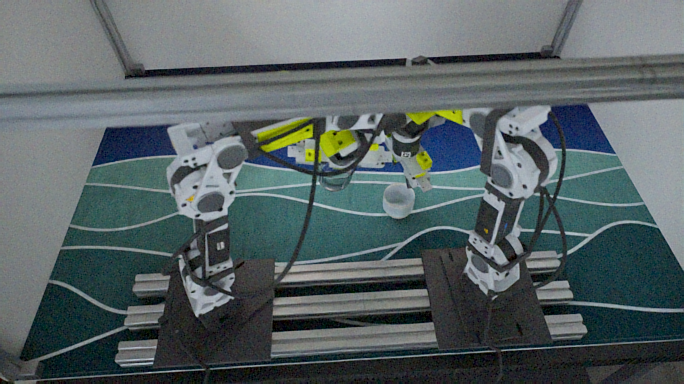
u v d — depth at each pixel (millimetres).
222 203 671
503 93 409
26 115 397
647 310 989
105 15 1339
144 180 1231
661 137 1093
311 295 1020
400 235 1114
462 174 1231
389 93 392
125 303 1013
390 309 961
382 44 1504
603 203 1166
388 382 1446
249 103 392
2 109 382
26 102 381
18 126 397
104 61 1370
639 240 1098
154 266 1069
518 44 1534
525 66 403
